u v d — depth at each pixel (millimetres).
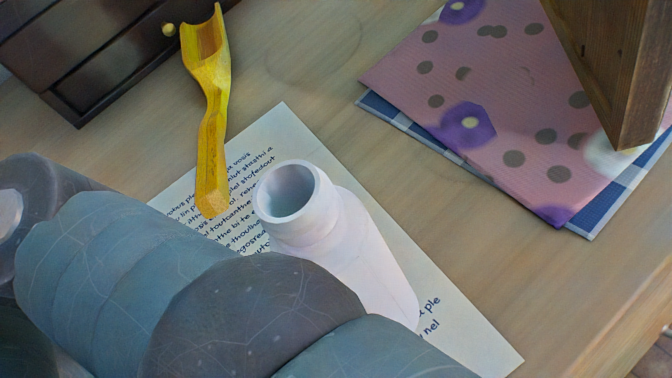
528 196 187
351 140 237
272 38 305
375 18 281
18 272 50
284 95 272
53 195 52
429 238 194
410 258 192
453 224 194
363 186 219
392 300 148
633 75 151
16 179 56
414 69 246
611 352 349
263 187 116
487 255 183
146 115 307
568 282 167
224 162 229
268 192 118
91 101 320
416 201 206
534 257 176
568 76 212
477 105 220
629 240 168
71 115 316
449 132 217
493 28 243
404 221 203
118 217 51
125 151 295
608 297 161
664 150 180
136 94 324
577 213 178
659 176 176
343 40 280
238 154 257
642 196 174
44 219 52
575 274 168
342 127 243
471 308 173
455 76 234
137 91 326
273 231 112
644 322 399
